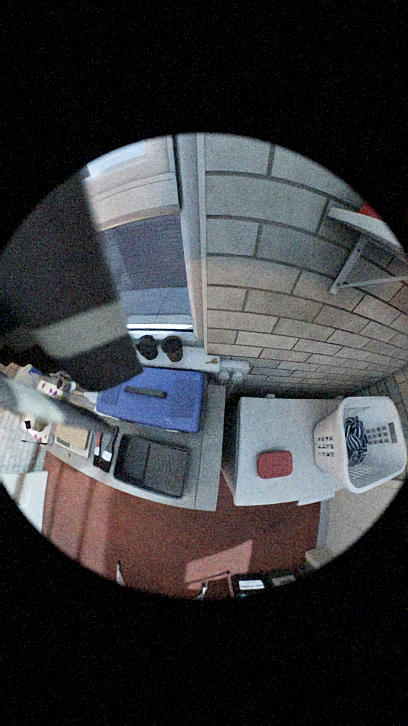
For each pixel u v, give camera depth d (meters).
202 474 0.465
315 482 0.437
